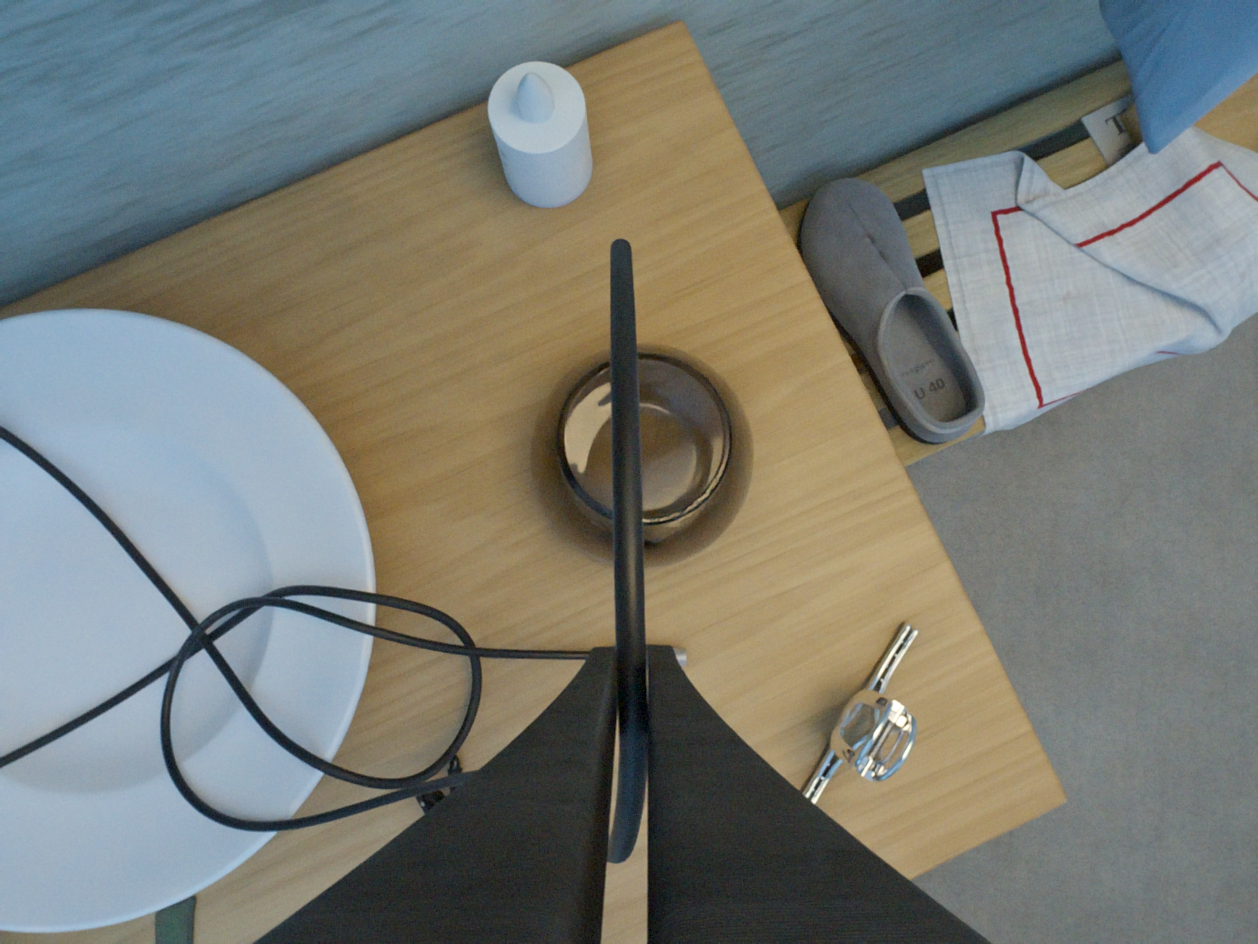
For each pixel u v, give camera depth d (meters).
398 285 0.444
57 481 0.410
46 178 0.385
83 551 0.419
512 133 0.392
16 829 0.382
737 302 0.445
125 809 0.386
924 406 0.805
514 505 0.433
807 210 0.813
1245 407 1.383
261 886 0.412
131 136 0.384
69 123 0.361
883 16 0.585
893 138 0.826
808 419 0.439
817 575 0.431
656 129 0.455
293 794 0.371
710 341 0.443
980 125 0.848
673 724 0.097
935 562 0.432
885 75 0.679
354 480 0.433
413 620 0.426
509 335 0.442
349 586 0.385
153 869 0.373
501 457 0.435
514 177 0.426
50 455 0.412
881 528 0.434
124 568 0.419
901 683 0.426
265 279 0.444
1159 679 1.336
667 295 0.445
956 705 0.425
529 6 0.418
